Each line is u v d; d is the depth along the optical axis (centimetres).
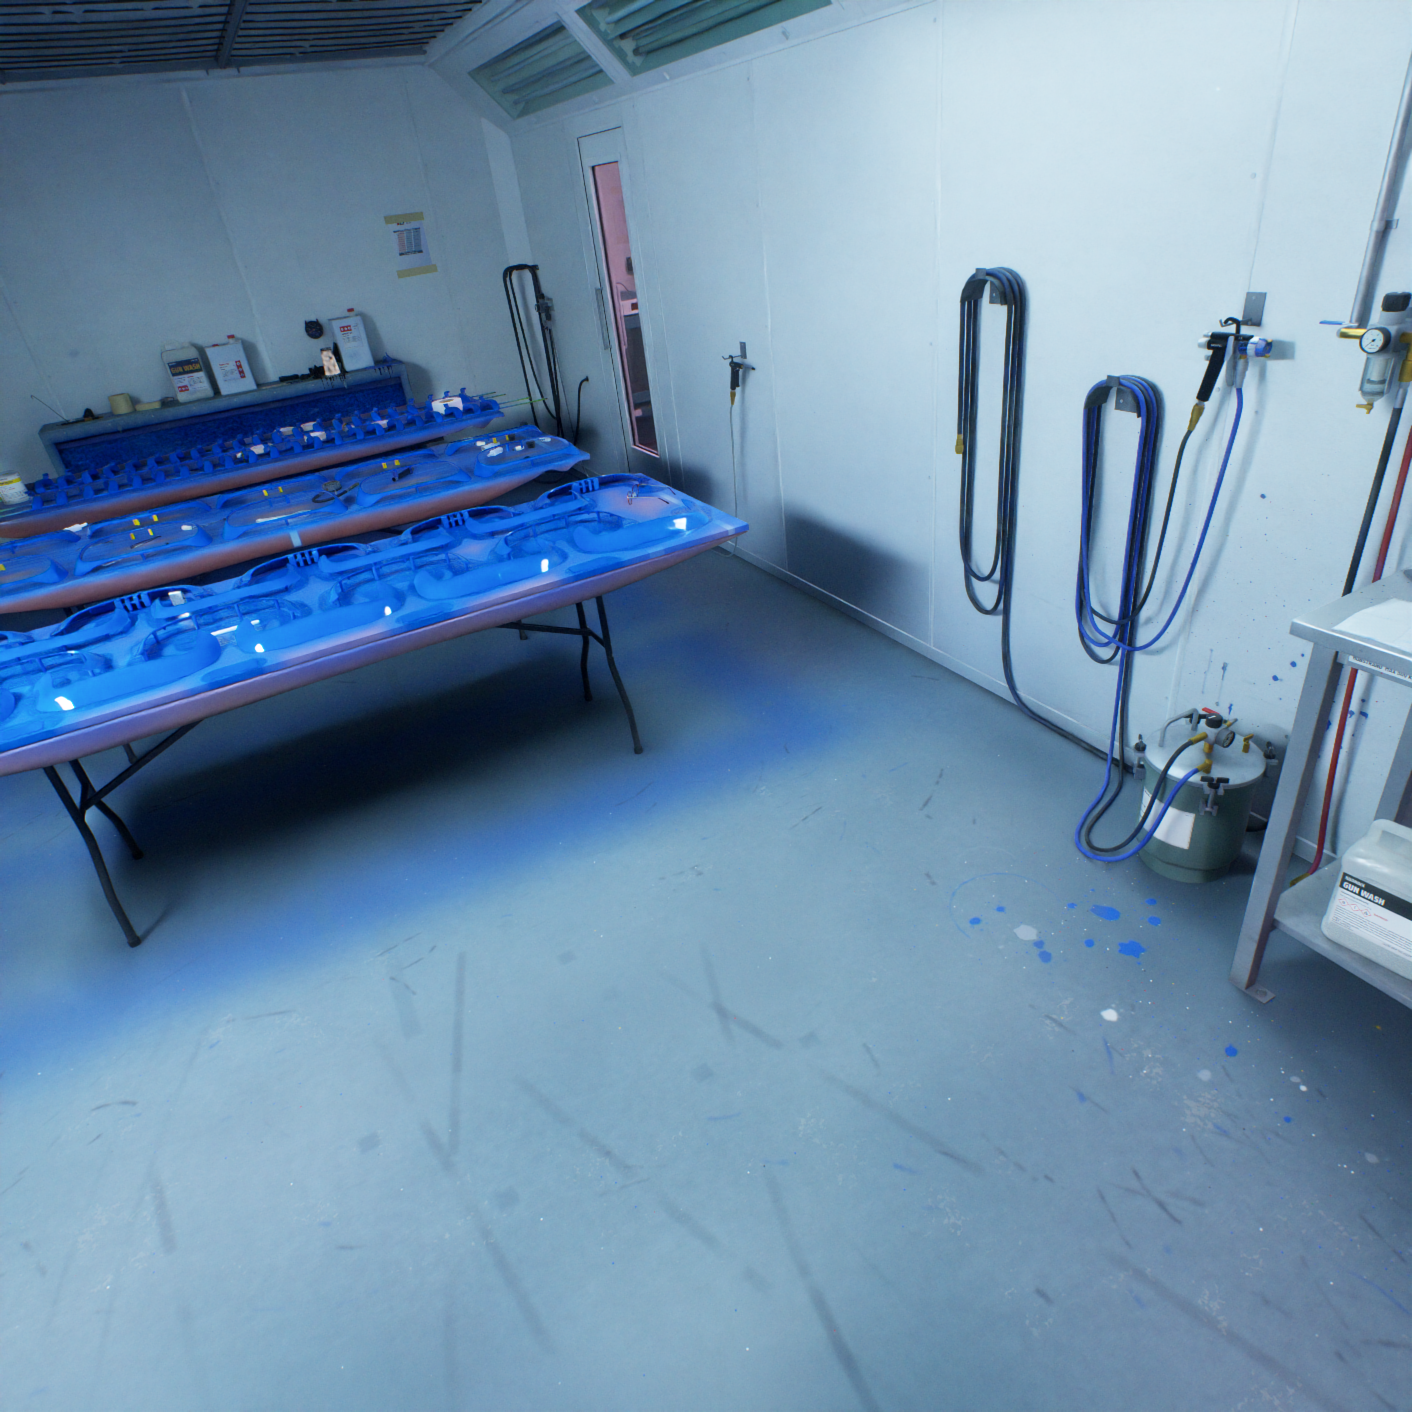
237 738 356.4
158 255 506.9
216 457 453.9
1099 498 255.1
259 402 532.7
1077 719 291.1
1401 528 189.7
